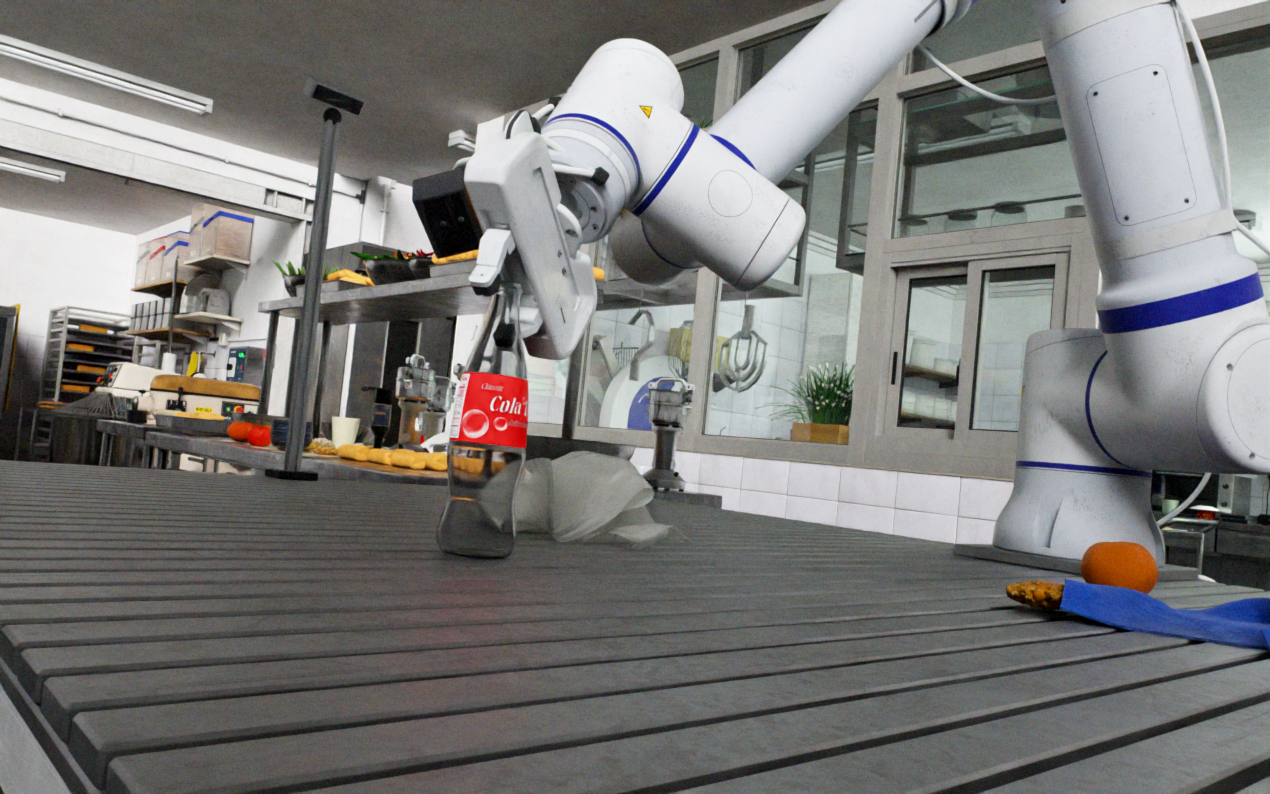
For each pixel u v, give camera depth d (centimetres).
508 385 70.7
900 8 107.1
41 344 839.6
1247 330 97.1
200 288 651.1
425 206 80.7
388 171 580.6
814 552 105.3
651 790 26.1
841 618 59.4
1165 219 98.6
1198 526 550.3
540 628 46.2
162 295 765.1
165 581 48.9
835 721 34.3
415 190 81.0
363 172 588.5
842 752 31.9
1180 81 97.7
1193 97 98.5
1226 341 96.9
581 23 352.3
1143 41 97.0
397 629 42.7
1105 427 109.8
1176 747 35.4
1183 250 98.5
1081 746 34.7
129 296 883.9
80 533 63.2
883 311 287.6
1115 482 114.2
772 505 311.9
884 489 281.2
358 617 44.5
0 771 38.5
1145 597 71.2
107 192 716.0
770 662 43.5
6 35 420.6
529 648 41.4
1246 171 436.0
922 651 50.5
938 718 36.2
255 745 25.8
